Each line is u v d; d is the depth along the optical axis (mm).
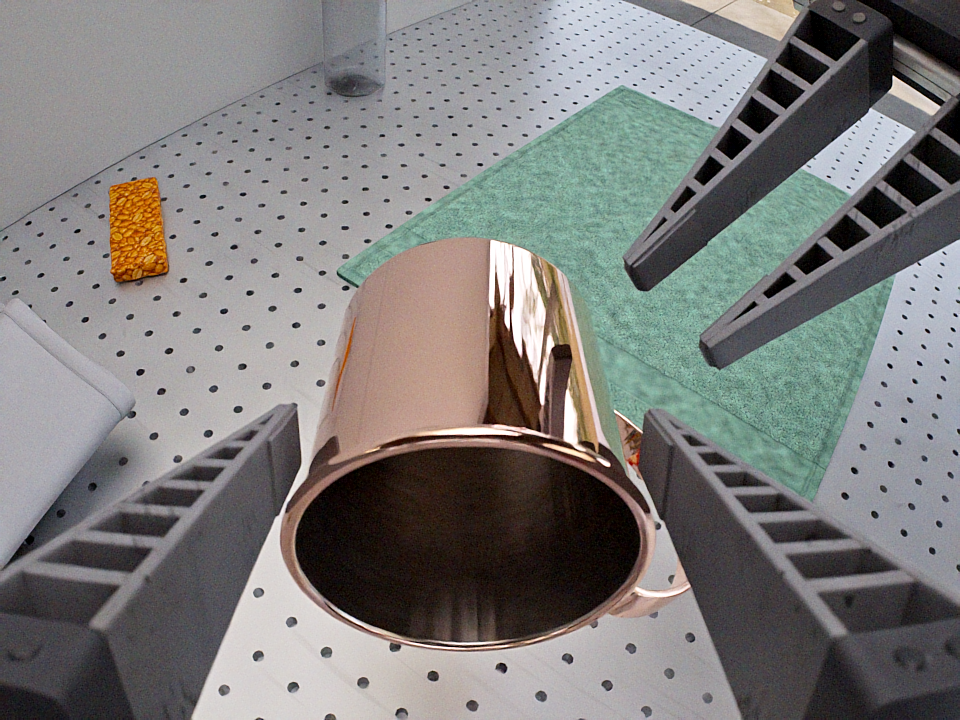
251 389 431
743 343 171
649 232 184
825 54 189
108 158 569
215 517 110
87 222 523
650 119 707
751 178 184
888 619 85
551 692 327
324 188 576
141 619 81
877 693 63
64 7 451
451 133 652
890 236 150
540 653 340
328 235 536
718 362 175
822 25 178
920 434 461
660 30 901
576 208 584
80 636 69
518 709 319
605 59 808
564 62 788
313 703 311
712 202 183
